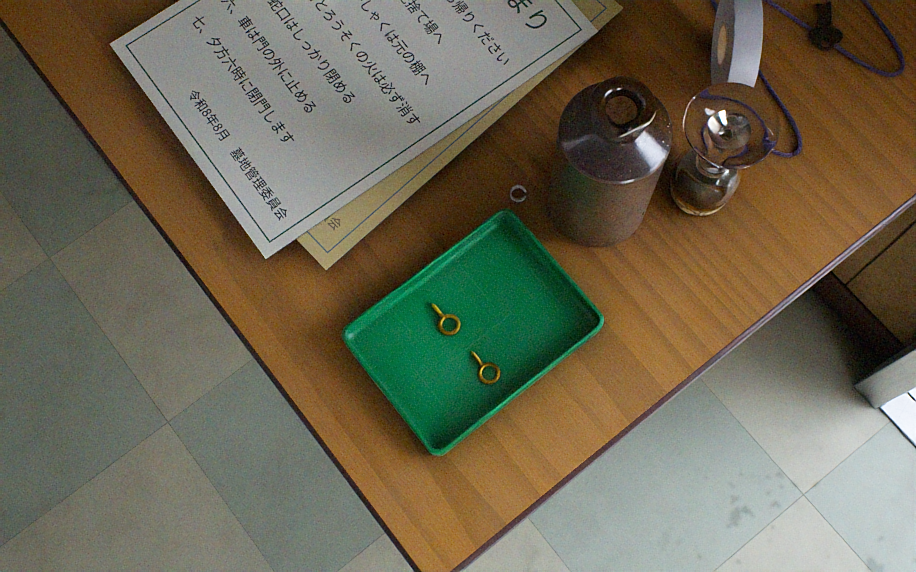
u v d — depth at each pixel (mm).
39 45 807
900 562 1380
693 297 740
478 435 715
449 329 732
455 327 733
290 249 756
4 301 1507
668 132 646
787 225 753
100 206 1545
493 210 761
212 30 794
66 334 1491
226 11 799
